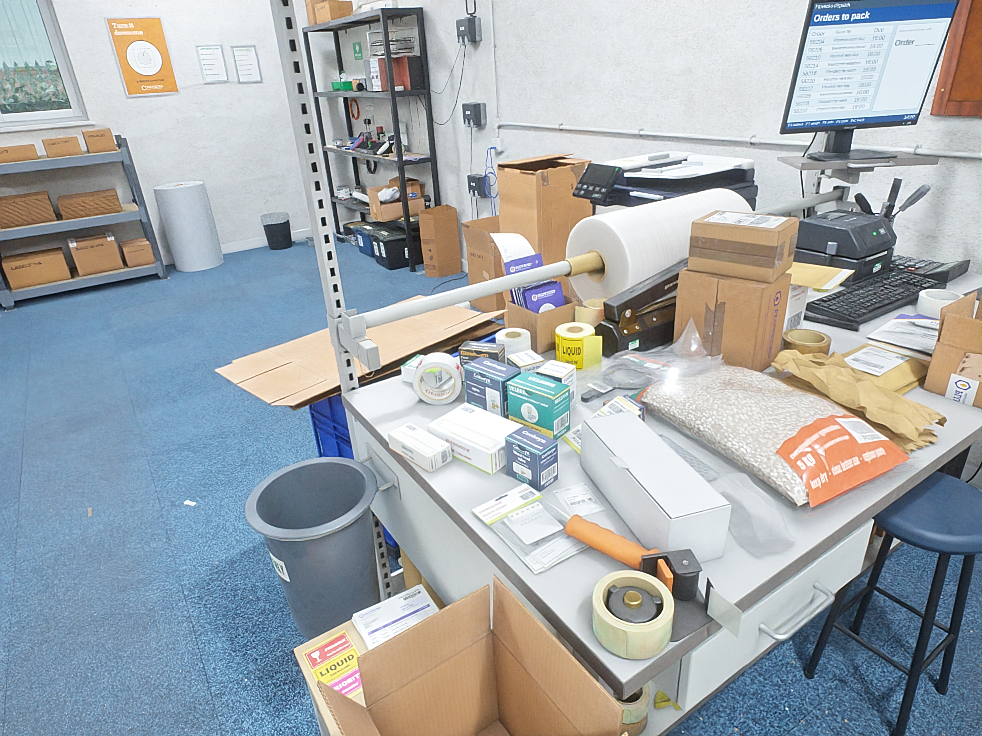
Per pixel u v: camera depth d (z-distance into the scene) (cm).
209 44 560.2
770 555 90.1
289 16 111.9
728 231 132.5
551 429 118.7
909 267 194.4
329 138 646.4
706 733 158.1
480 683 94.8
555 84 368.9
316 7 554.8
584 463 110.2
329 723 102.6
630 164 262.5
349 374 147.8
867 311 164.2
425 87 484.5
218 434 306.2
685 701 88.8
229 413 324.9
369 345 125.6
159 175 573.9
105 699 176.9
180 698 175.8
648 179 271.3
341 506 144.0
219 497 259.7
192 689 178.1
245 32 573.3
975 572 200.2
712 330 141.3
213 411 327.9
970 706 160.4
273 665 183.9
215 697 175.4
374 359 125.8
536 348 155.3
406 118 538.0
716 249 135.6
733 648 91.2
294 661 184.7
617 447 100.2
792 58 249.0
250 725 167.2
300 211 655.2
